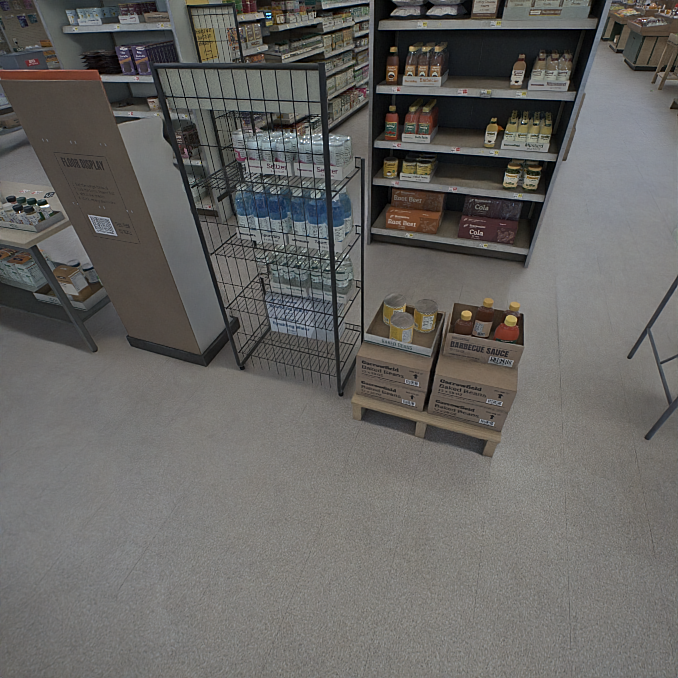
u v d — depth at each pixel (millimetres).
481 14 2197
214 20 2744
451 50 2652
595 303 2583
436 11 2273
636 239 3181
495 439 1697
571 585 1395
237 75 1219
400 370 1700
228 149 3367
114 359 2355
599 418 1916
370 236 3220
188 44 2835
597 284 2739
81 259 3270
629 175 4190
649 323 2035
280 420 1980
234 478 1754
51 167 1697
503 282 2797
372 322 1837
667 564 1430
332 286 1599
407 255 3118
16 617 1380
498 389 1575
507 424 1912
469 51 2622
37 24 8337
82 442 1924
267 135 1625
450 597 1384
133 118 3905
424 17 2465
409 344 1703
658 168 4316
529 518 1576
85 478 1779
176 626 1348
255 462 1810
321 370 2226
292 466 1788
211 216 3791
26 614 1387
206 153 3258
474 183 2786
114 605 1401
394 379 1750
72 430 1979
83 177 1668
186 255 1946
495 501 1633
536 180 2588
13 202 2041
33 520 1641
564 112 2566
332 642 1300
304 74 1151
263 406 2050
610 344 2294
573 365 2182
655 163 4432
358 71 6410
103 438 1937
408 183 2863
